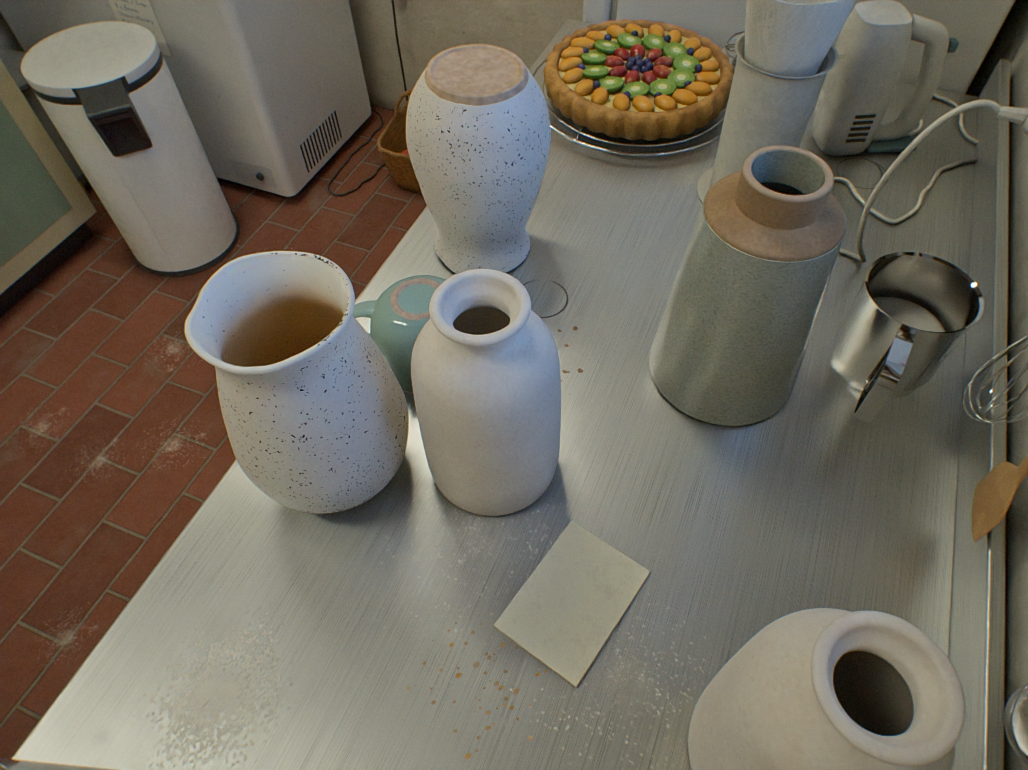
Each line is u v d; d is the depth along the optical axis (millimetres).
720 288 600
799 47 720
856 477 681
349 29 2213
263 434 535
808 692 380
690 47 1039
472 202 736
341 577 627
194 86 1993
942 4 1021
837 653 374
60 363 1875
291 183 2181
